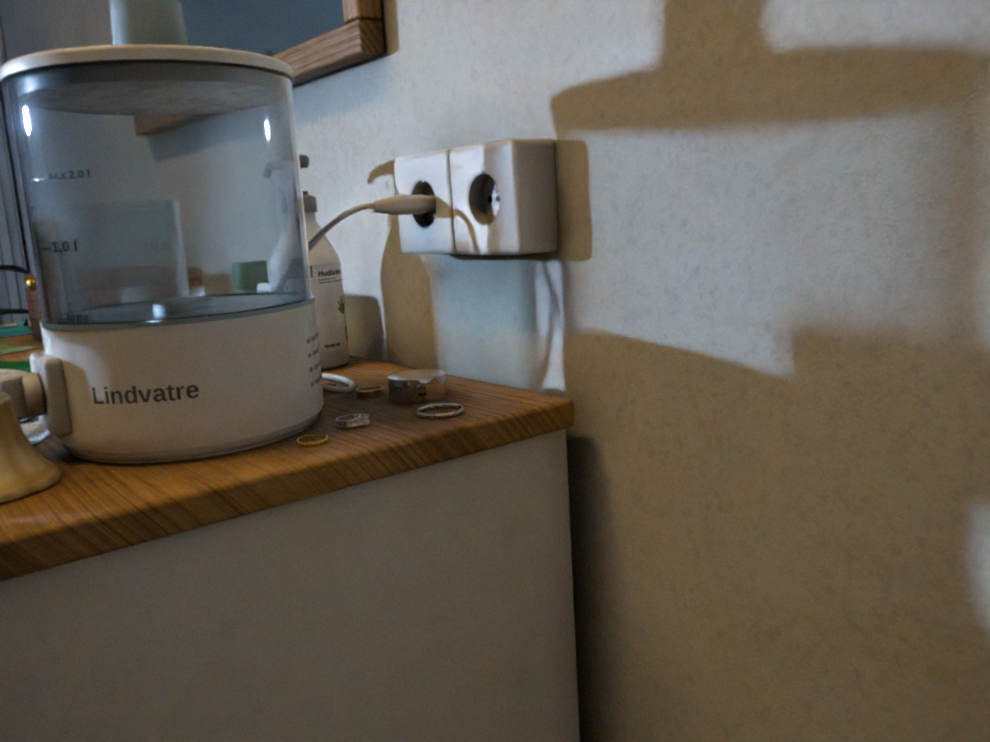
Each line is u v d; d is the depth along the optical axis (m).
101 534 0.438
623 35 0.566
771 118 0.490
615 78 0.578
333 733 0.550
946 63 0.411
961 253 0.419
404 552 0.570
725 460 0.554
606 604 0.669
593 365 0.639
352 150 0.870
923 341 0.441
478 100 0.697
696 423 0.569
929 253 0.432
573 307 0.646
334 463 0.517
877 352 0.461
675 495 0.594
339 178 0.900
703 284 0.546
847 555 0.495
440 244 0.704
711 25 0.512
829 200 0.470
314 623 0.533
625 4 0.561
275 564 0.513
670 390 0.582
